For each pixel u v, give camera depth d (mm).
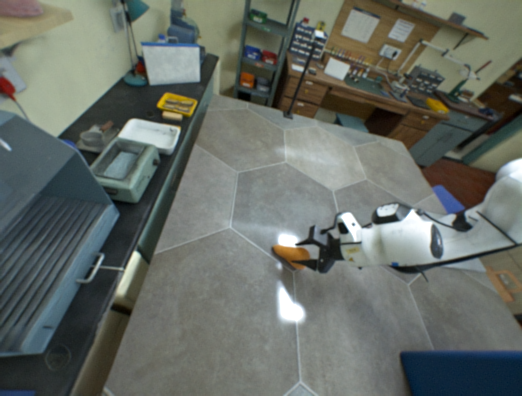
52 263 469
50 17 493
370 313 606
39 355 418
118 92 986
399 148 1287
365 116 2645
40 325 404
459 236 454
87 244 510
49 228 510
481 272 819
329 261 498
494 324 689
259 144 959
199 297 521
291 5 1823
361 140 1227
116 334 657
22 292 427
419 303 667
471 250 418
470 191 2844
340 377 494
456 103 2197
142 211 657
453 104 2143
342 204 855
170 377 422
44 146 414
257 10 1799
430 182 2723
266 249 647
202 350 460
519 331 697
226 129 965
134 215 643
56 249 525
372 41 2009
